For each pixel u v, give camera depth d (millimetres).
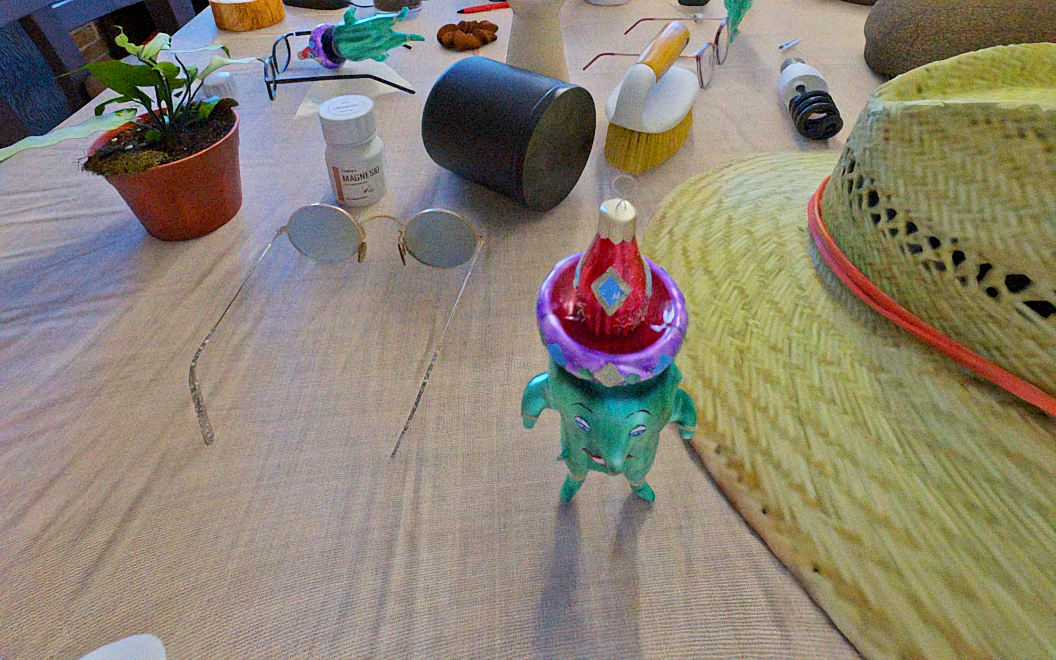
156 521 251
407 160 488
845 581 227
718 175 453
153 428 283
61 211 428
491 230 409
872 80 635
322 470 263
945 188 259
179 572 237
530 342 326
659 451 272
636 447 208
